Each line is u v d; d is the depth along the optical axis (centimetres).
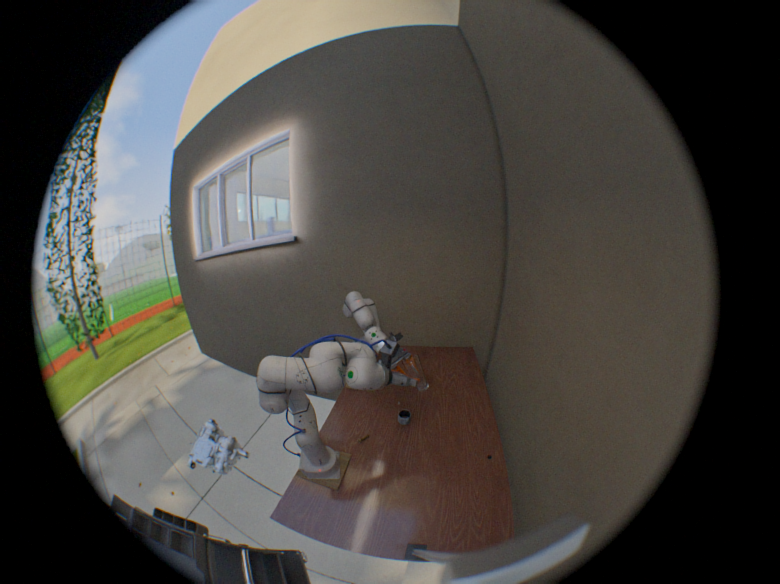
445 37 56.5
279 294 163.6
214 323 212.1
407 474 50.4
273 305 169.5
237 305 184.9
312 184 127.1
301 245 144.0
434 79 80.4
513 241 98.9
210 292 194.8
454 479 44.8
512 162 80.1
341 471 51.9
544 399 55.2
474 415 73.0
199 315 221.3
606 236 28.0
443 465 51.8
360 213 126.7
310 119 109.7
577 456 23.1
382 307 143.9
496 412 102.5
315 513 33.8
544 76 22.1
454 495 38.3
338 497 41.3
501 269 115.3
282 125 114.8
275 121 114.3
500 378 108.8
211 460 77.9
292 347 180.0
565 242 50.1
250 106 111.1
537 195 64.4
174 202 174.4
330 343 45.1
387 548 21.8
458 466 49.9
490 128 86.2
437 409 81.2
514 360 92.9
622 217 19.9
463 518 28.4
